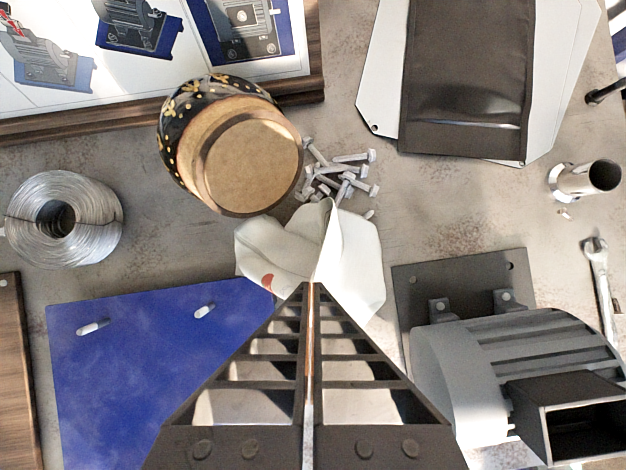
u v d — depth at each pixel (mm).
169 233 332
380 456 66
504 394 216
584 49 335
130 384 302
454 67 319
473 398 213
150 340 303
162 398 302
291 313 129
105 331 304
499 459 327
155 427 301
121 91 298
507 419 215
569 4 335
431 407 78
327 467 63
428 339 247
